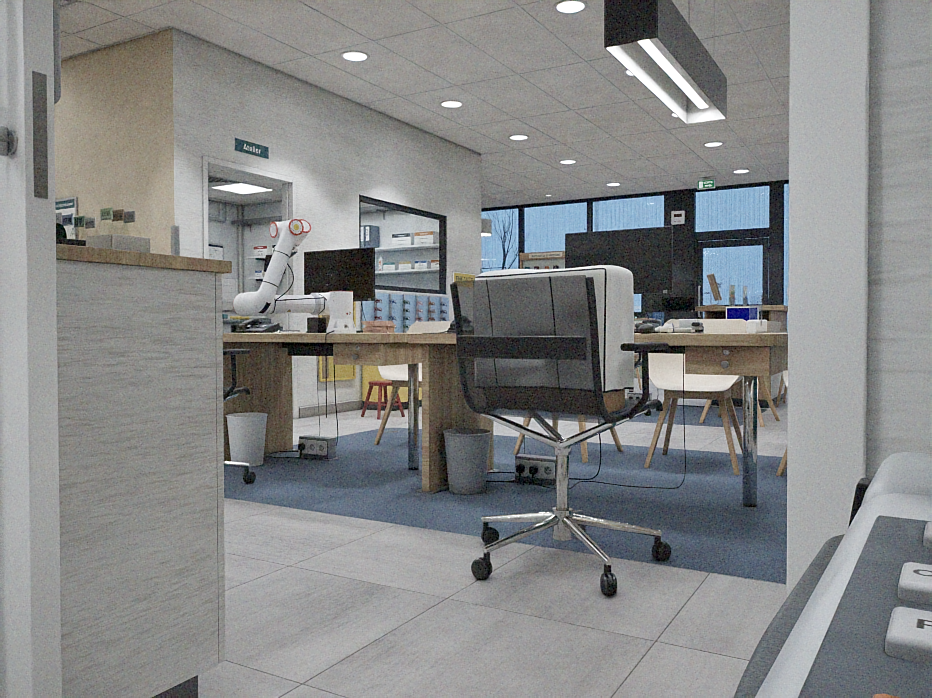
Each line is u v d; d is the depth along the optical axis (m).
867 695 0.086
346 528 2.892
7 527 0.994
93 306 1.293
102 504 1.311
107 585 1.320
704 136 8.410
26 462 0.970
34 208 0.970
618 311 2.246
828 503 0.467
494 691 1.588
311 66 6.144
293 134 6.399
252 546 2.655
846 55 0.457
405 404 7.232
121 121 5.636
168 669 1.431
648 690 1.591
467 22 5.271
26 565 0.974
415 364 4.082
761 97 6.996
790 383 0.476
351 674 1.668
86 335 1.283
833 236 0.463
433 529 2.875
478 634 1.885
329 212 6.806
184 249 5.440
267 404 4.593
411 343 3.834
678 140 8.574
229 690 1.595
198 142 5.540
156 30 5.391
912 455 0.255
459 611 2.039
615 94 6.897
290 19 5.212
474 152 9.086
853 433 0.459
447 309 8.515
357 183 7.151
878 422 0.462
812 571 0.246
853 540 0.158
